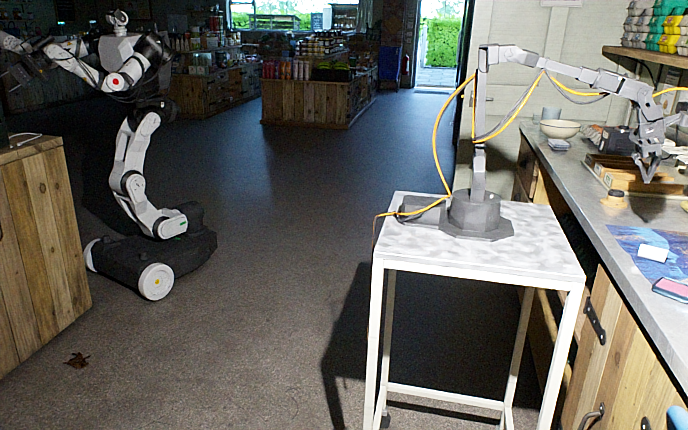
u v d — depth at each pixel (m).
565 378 2.044
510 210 1.442
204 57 7.332
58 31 8.563
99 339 2.397
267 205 4.135
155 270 2.666
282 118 7.161
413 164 5.400
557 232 1.299
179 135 6.419
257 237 3.537
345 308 2.702
